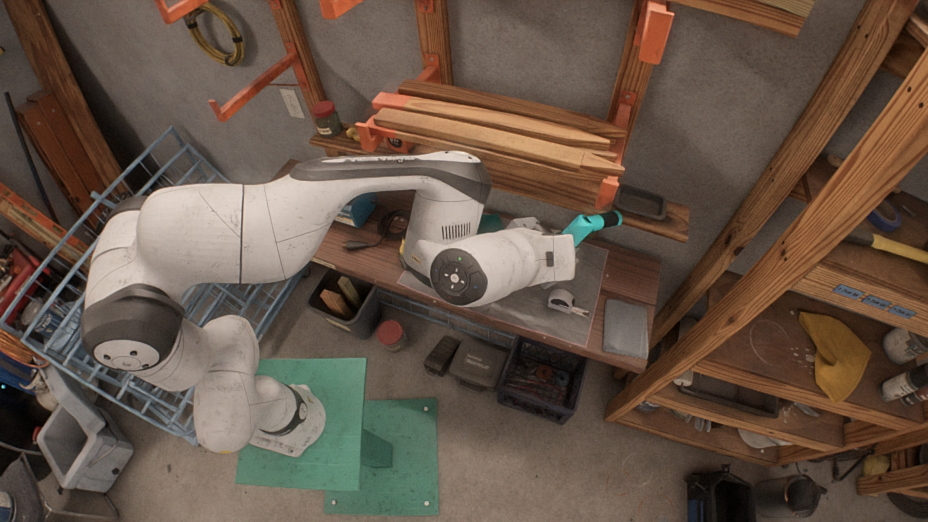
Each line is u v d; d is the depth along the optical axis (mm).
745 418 1122
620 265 1060
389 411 1694
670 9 586
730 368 896
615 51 695
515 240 506
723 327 773
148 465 1506
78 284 2038
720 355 896
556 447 1597
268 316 1843
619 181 958
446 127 643
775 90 610
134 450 1542
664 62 671
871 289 513
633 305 982
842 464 1413
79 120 1603
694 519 1310
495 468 1556
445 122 651
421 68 900
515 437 1629
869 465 1348
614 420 1605
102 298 292
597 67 738
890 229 532
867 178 398
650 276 1037
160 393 1587
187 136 1624
